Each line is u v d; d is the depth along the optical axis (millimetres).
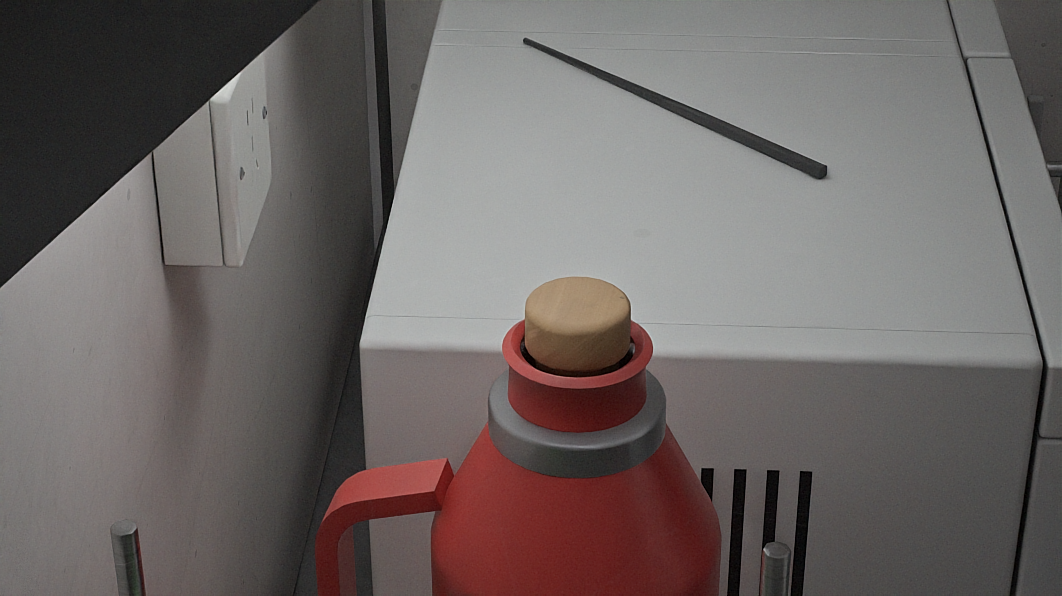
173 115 502
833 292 1061
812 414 1030
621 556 847
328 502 1365
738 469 1049
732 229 1115
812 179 1162
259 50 492
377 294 1061
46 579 794
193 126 933
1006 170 1175
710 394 1027
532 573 848
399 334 1029
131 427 920
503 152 1190
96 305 856
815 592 1086
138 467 935
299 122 1340
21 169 512
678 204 1139
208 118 930
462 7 1361
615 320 830
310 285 1403
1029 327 1033
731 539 1071
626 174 1168
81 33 493
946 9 1358
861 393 1022
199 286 1053
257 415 1222
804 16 1348
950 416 1026
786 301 1054
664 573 856
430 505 892
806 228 1116
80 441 837
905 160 1181
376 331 1031
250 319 1192
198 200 952
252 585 1221
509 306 1051
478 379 1031
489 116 1228
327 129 1458
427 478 898
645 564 851
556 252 1095
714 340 1023
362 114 1633
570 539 844
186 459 1034
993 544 1064
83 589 847
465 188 1154
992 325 1034
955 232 1112
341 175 1531
